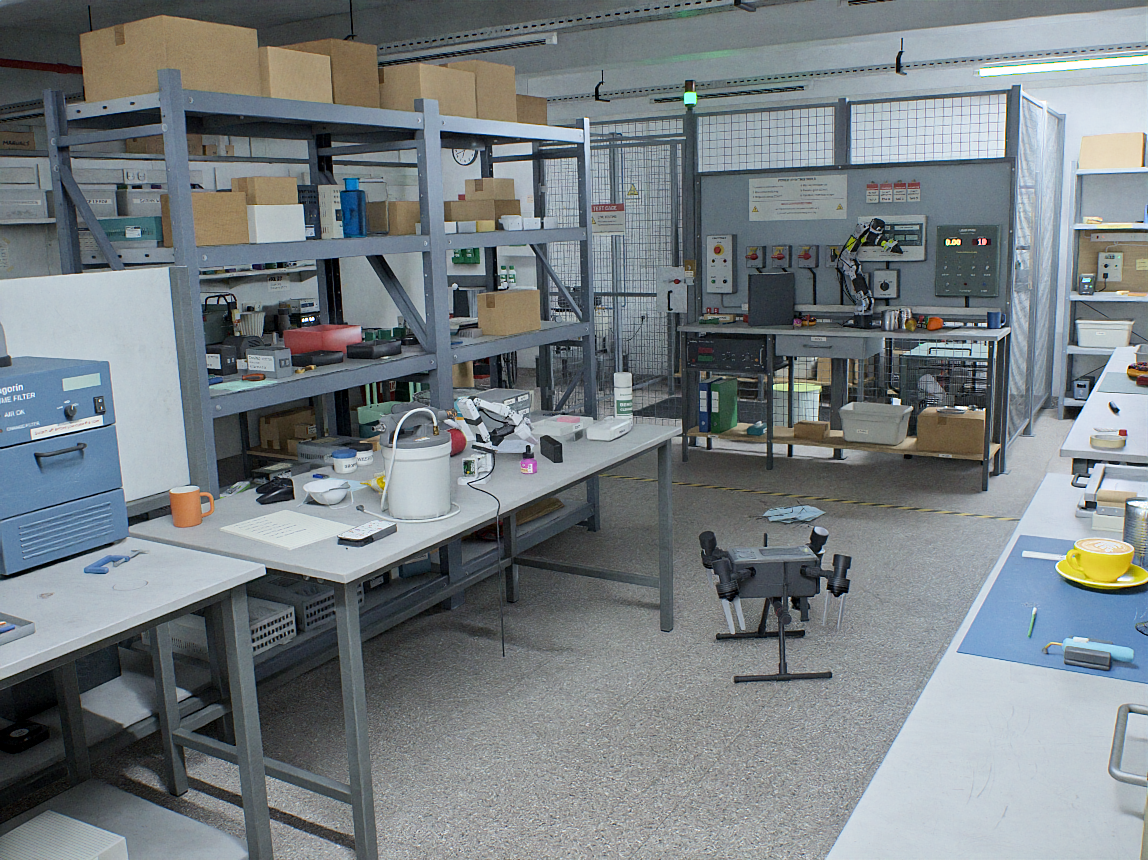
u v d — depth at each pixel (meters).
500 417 3.932
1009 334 5.980
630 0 6.626
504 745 3.152
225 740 3.160
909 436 6.325
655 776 2.946
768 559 3.564
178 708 2.886
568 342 5.171
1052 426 7.376
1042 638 1.569
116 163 5.694
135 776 3.025
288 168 6.779
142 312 2.846
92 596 2.018
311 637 3.640
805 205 6.436
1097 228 7.230
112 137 3.113
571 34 6.882
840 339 6.029
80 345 2.691
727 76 8.932
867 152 8.448
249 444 6.582
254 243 3.336
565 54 6.931
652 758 3.046
